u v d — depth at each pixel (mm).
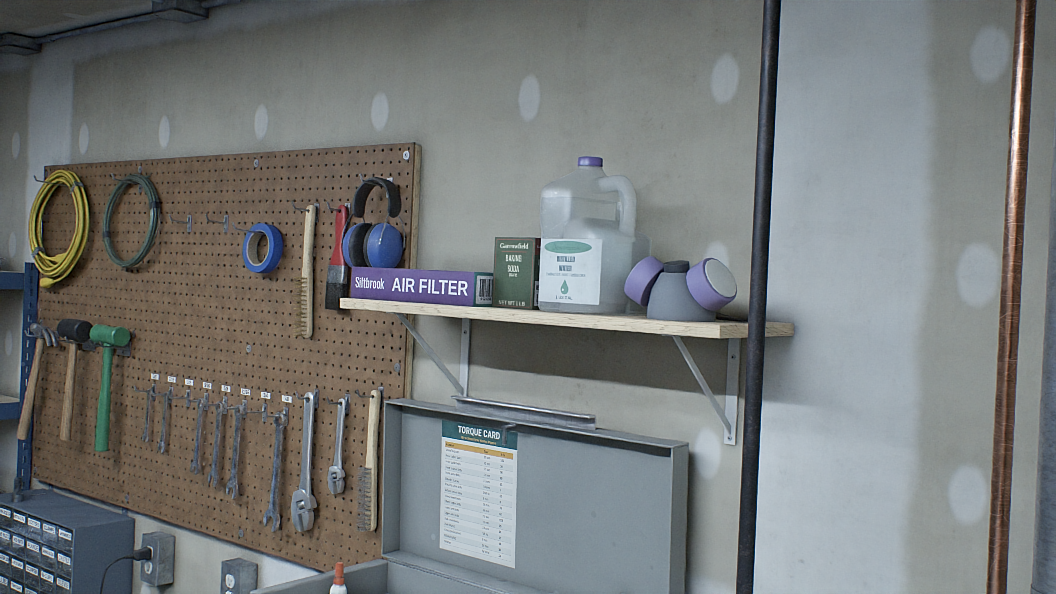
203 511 2529
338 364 2231
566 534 1833
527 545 1889
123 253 2776
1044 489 1086
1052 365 1082
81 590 2652
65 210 2972
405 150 2114
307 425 2252
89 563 2666
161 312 2658
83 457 2886
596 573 1793
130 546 2752
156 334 2671
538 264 1695
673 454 1640
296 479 2312
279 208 2366
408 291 1813
